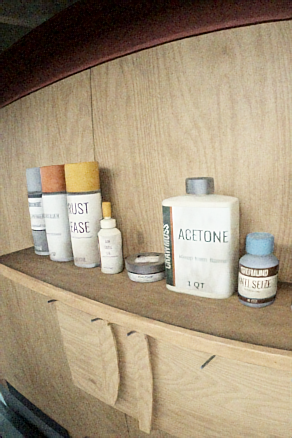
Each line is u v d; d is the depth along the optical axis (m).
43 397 1.125
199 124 0.489
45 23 0.675
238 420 0.508
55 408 1.079
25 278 0.527
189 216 0.406
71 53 0.719
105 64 0.585
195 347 0.320
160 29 0.553
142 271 0.480
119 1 0.598
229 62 0.433
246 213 0.467
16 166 0.855
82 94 0.639
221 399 0.527
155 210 0.574
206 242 0.398
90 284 0.491
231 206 0.383
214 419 0.546
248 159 0.449
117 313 0.388
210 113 0.473
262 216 0.451
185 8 0.508
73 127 0.673
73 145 0.682
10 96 0.933
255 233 0.387
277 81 0.394
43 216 0.652
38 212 0.649
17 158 0.845
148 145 0.558
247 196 0.461
